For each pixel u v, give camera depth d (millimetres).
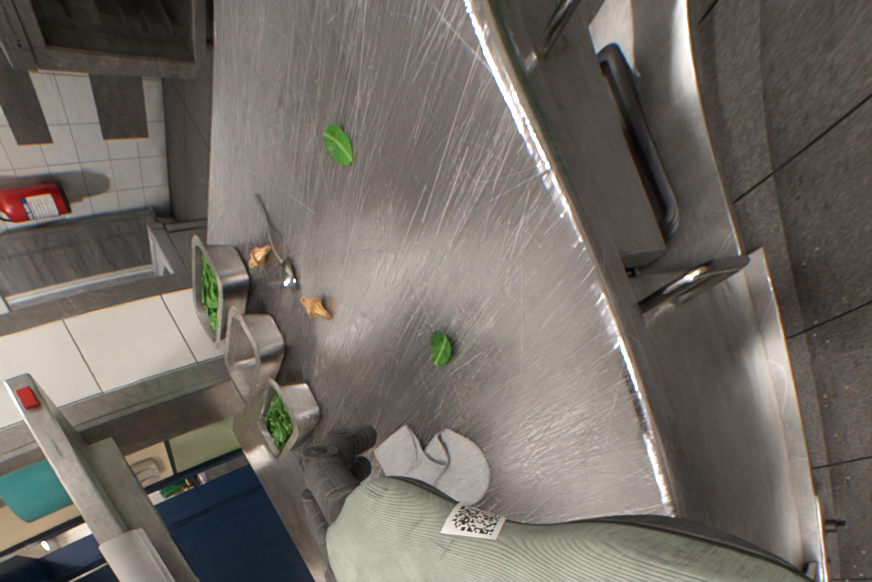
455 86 183
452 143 204
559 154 172
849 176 418
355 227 306
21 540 1088
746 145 464
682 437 301
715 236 452
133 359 597
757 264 442
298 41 237
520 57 162
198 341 644
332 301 388
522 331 242
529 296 225
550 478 288
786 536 495
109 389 582
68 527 1170
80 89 1432
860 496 547
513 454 306
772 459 465
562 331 221
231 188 414
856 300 456
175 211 2230
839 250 447
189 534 2238
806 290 488
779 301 519
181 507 2260
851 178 418
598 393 223
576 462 262
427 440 387
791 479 527
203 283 537
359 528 85
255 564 2428
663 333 294
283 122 295
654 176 437
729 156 481
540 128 168
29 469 454
